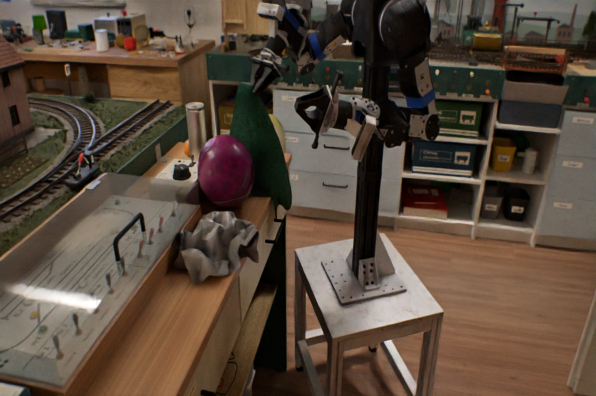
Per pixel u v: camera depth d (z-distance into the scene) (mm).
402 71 1118
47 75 3638
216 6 3211
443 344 1999
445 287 2335
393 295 1458
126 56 2785
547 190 2499
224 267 950
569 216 2525
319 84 2540
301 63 1379
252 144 1221
